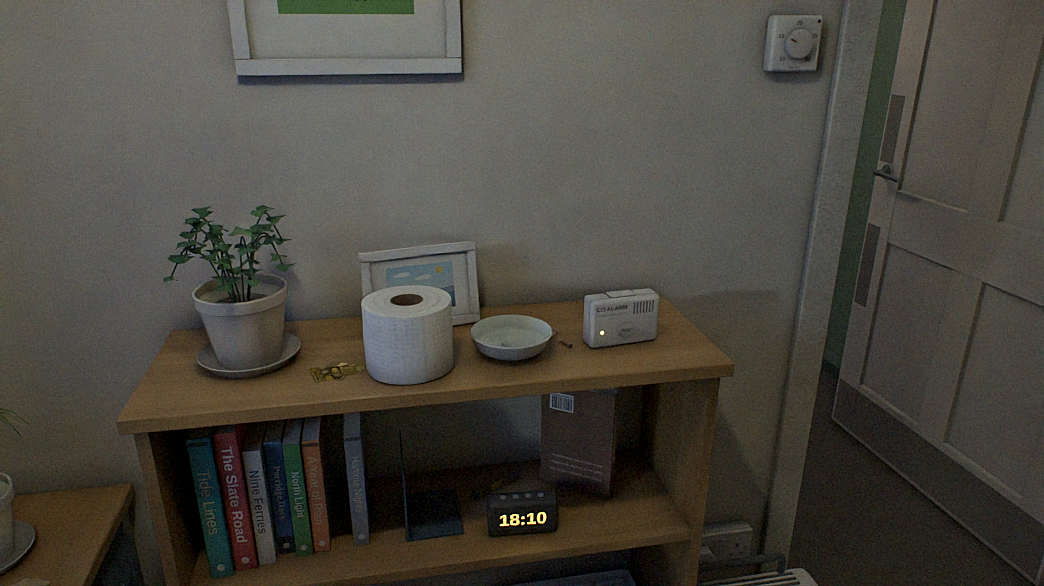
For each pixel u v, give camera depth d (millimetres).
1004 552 2112
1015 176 1989
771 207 1284
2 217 1042
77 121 1018
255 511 1052
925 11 2234
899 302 2456
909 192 2370
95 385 1157
